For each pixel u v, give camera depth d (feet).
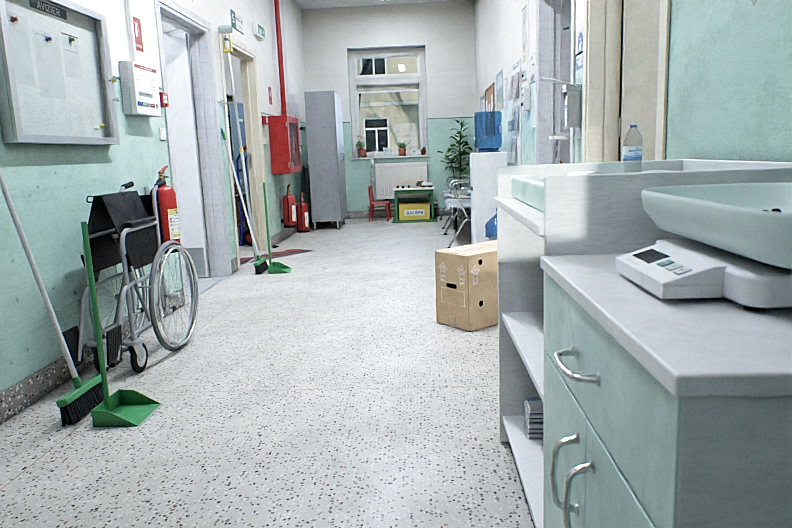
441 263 11.971
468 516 5.791
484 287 11.742
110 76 11.156
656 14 10.059
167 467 6.944
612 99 10.492
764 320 2.499
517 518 5.730
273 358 10.549
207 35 16.960
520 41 17.334
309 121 27.412
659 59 7.297
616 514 2.723
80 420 8.313
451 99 31.477
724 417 2.006
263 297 15.166
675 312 2.667
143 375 9.966
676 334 2.364
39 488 6.603
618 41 10.329
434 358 10.224
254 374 9.808
